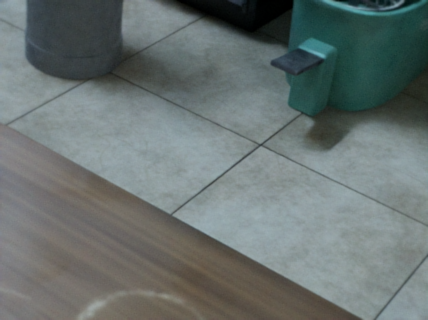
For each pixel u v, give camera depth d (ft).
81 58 6.374
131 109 6.246
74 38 6.287
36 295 1.221
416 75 6.986
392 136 6.357
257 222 5.442
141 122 6.135
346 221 5.548
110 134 5.983
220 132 6.149
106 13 6.286
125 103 6.296
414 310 4.999
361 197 5.757
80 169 1.449
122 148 5.875
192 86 6.574
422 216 5.674
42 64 6.455
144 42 7.000
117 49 6.563
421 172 6.051
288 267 5.158
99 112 6.172
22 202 1.369
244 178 5.773
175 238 1.344
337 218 5.561
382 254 5.342
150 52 6.890
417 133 6.425
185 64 6.809
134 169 5.714
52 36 6.301
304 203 5.641
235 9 7.313
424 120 6.573
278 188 5.731
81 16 6.198
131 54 6.834
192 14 7.457
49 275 1.253
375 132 6.372
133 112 6.219
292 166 5.936
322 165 5.983
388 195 5.806
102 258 1.292
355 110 6.538
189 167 5.797
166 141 5.994
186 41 7.088
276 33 7.364
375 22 6.074
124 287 1.252
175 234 1.351
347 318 1.254
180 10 7.489
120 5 6.409
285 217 5.510
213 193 5.614
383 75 6.437
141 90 6.452
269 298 1.268
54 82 6.402
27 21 6.447
